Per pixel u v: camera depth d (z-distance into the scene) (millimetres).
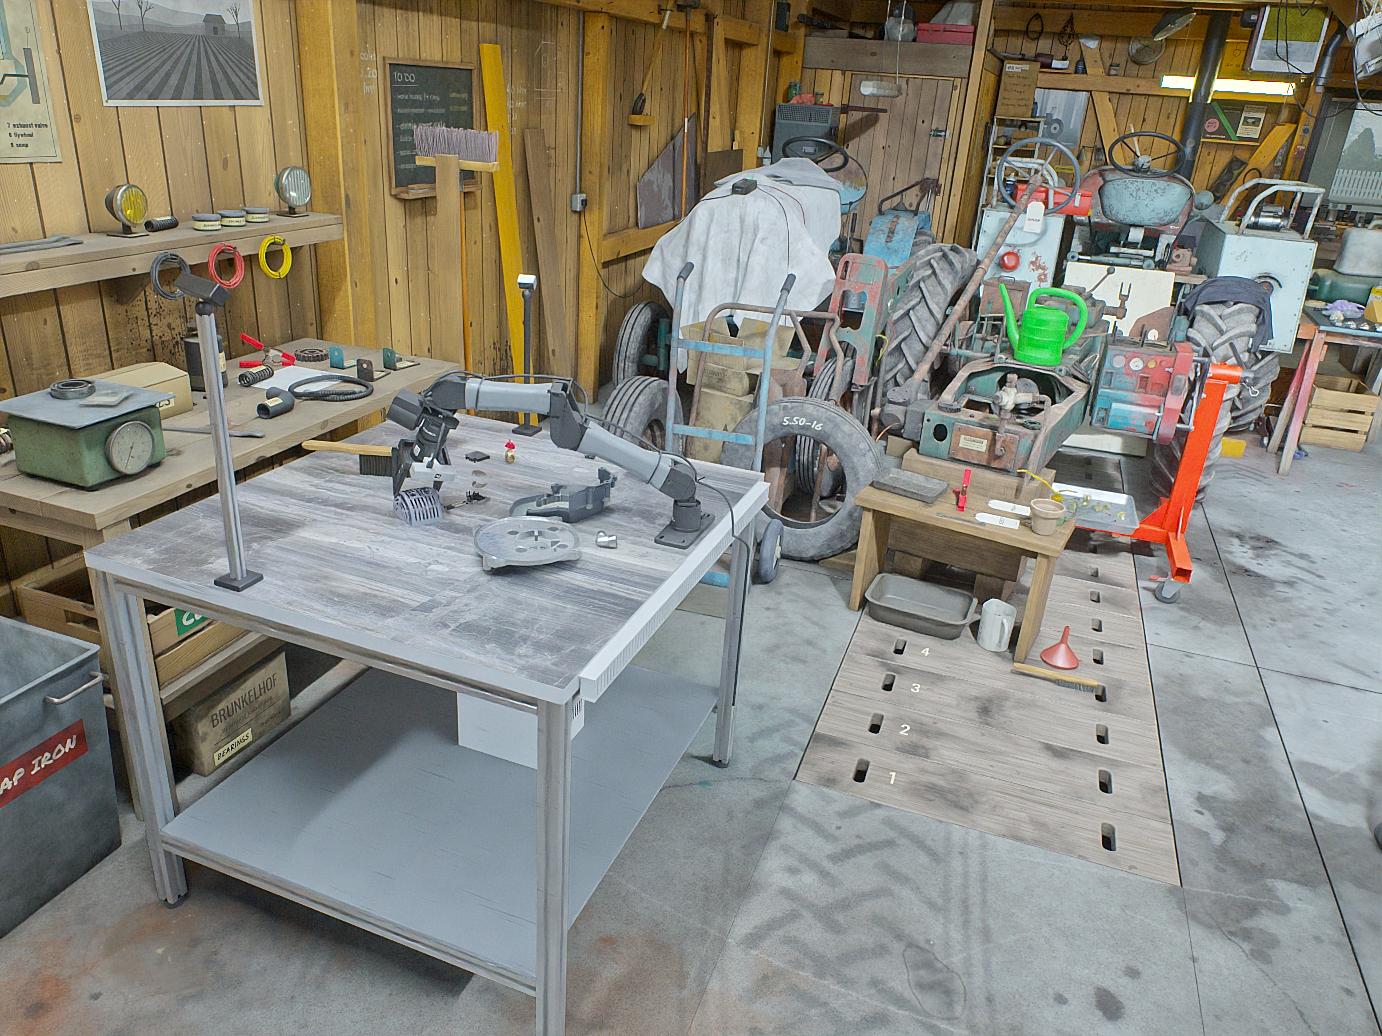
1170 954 2287
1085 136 9922
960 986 2165
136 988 2024
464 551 1977
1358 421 5938
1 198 2440
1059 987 2180
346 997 2037
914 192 8582
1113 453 5659
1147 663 3507
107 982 2033
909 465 3885
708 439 4443
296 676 3083
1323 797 2864
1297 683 3444
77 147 2602
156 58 2770
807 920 2309
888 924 2314
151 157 2820
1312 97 9071
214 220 2831
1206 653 3596
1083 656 3519
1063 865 2534
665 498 2298
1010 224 4772
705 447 4465
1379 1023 2149
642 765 2427
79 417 2136
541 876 1737
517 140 4695
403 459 2049
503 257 4559
